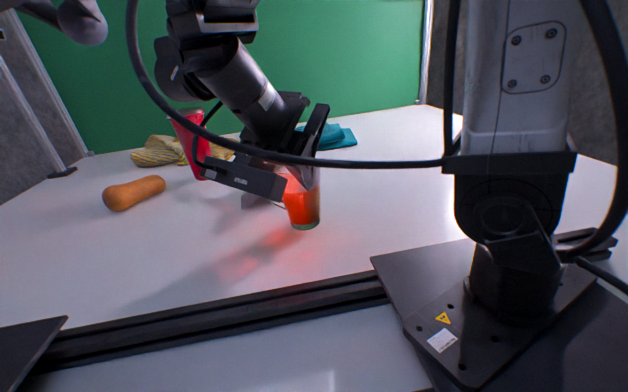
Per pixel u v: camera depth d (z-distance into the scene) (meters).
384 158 0.714
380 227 0.458
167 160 0.875
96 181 0.828
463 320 0.245
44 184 0.863
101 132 1.075
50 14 0.413
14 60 1.075
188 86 0.308
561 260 0.200
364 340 0.290
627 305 0.249
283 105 0.348
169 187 0.718
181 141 0.670
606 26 0.093
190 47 0.289
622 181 0.109
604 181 0.497
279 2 0.964
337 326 0.308
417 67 1.126
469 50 0.176
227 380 0.271
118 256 0.476
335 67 1.084
